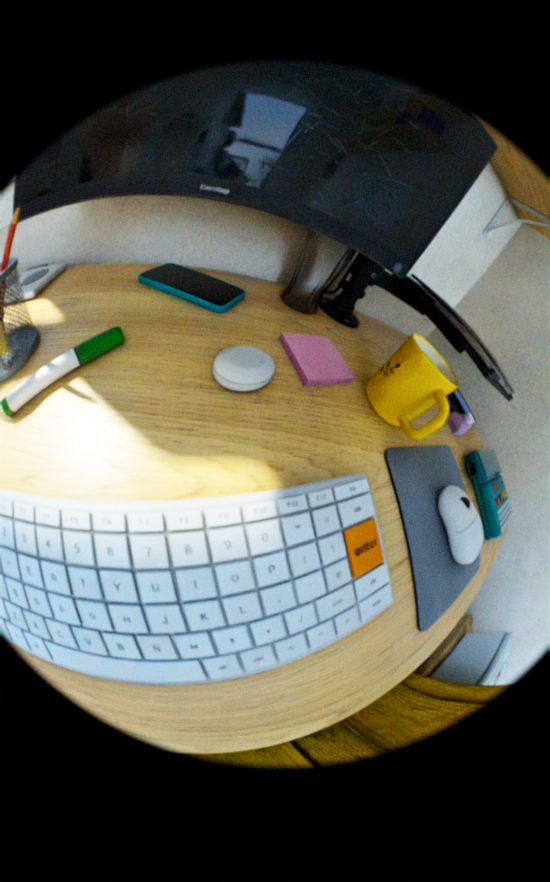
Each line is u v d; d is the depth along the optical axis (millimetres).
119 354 150
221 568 87
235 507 106
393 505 175
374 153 75
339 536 120
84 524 66
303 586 96
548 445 212
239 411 168
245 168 92
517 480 283
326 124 52
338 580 104
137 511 86
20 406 80
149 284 212
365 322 407
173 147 56
